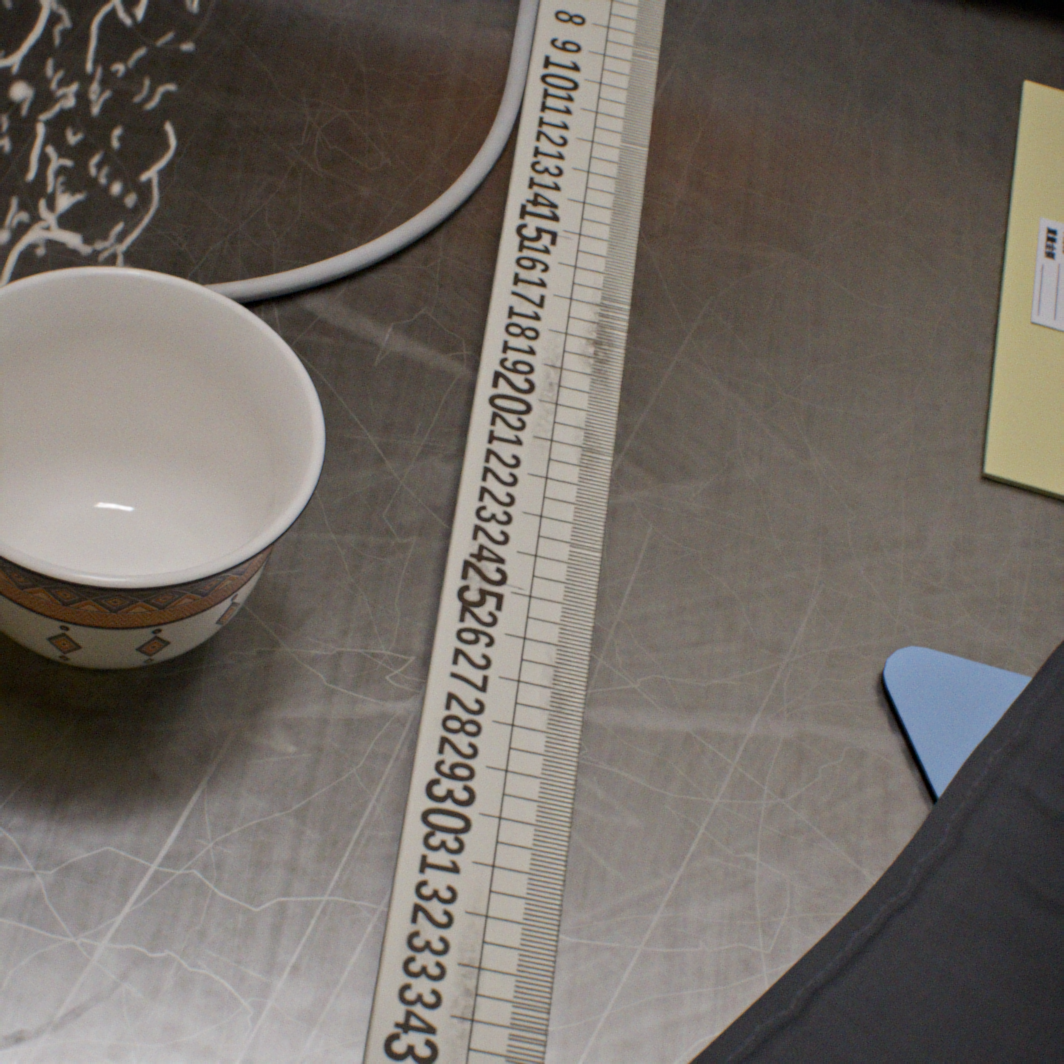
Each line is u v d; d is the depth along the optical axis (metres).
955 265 0.530
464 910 0.399
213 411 0.421
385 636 0.435
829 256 0.523
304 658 0.429
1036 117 0.564
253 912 0.395
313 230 0.494
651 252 0.512
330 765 0.416
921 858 0.429
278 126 0.511
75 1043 0.375
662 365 0.492
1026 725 0.443
